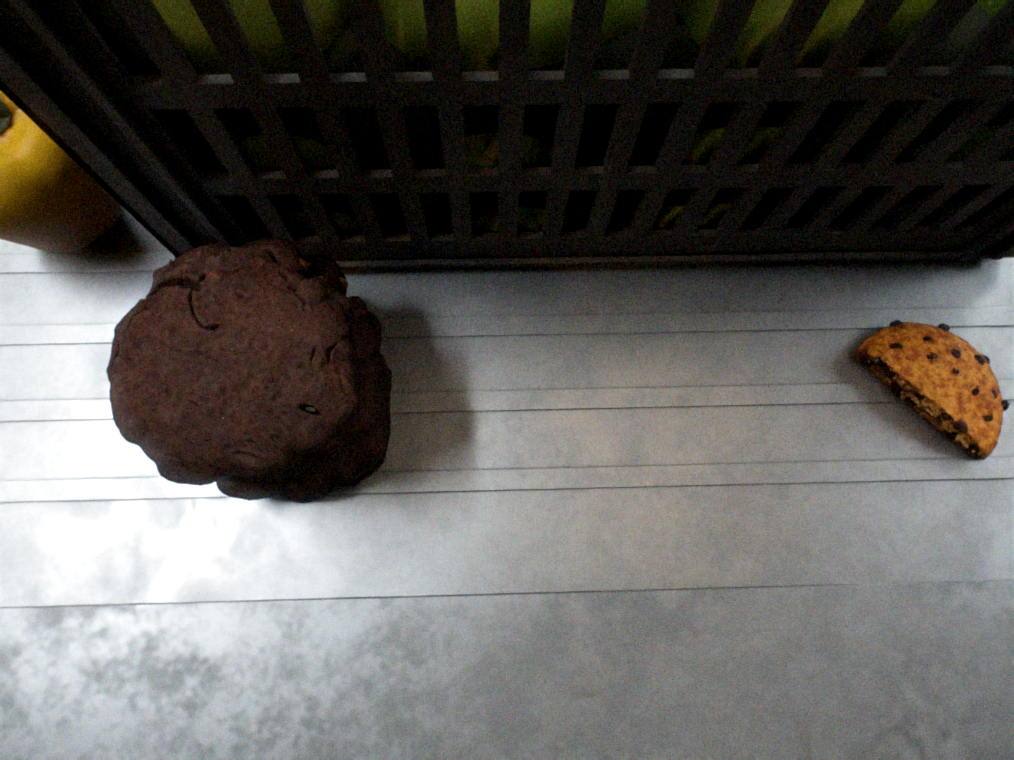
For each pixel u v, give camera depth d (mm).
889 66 260
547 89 265
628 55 277
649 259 410
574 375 407
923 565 382
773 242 399
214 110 273
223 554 378
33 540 378
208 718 352
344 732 351
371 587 375
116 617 364
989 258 431
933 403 385
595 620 367
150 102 266
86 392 400
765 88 268
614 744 352
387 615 366
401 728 352
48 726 350
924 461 396
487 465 393
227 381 287
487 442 396
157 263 420
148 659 359
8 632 361
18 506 383
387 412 371
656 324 415
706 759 351
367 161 340
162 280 302
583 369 408
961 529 387
